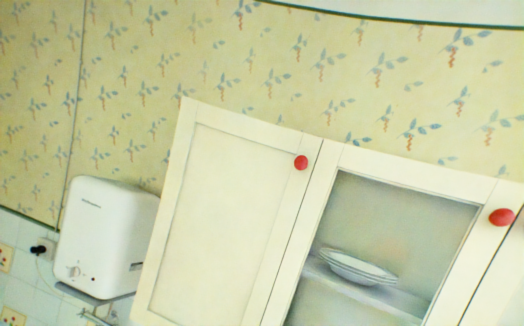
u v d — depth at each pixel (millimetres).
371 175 629
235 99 1042
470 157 838
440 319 612
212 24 1044
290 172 692
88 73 1225
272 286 725
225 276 774
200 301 806
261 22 990
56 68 1269
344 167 644
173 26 1091
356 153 634
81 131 1266
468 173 576
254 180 723
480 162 833
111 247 1010
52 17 1246
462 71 831
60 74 1266
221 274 777
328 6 923
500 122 815
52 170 1334
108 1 1163
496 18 806
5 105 1369
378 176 624
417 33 857
